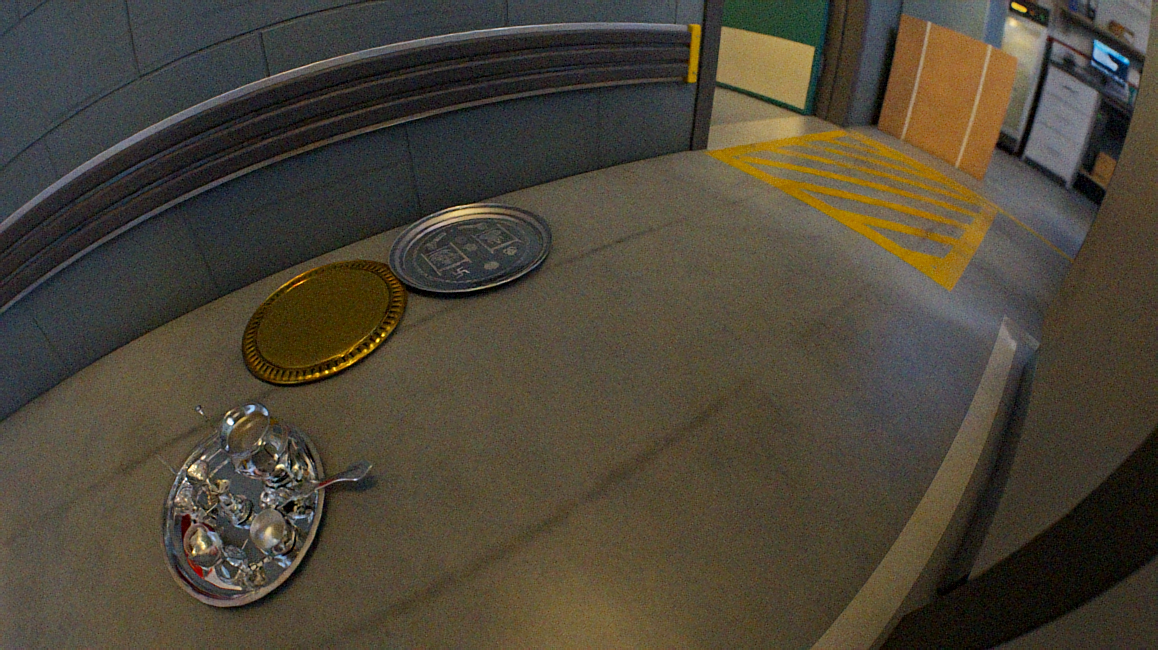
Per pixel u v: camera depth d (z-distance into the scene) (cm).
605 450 46.7
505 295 67.1
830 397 51.5
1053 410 26.6
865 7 123.3
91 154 37.3
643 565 36.8
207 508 36.7
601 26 80.9
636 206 90.1
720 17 94.4
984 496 36.3
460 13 65.3
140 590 26.3
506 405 51.3
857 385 52.8
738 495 42.0
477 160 85.9
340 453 45.0
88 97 32.2
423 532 38.7
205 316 63.1
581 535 39.3
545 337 60.2
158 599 26.4
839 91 153.6
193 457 40.2
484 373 55.1
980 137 127.9
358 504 40.4
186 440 43.3
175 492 36.3
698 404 51.4
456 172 84.8
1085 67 137.5
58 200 34.2
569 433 48.4
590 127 96.6
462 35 67.5
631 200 92.3
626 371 55.6
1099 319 23.5
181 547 32.1
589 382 54.2
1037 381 36.8
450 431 48.2
